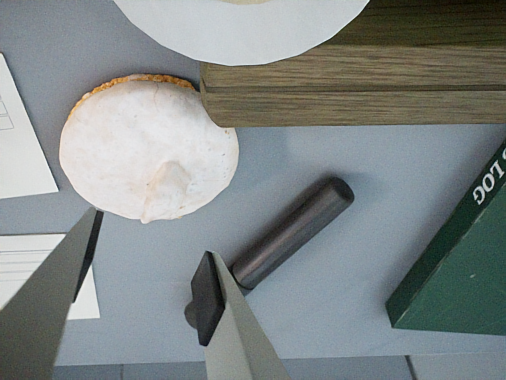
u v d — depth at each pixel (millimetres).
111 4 223
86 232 133
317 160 292
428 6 231
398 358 1997
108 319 362
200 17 168
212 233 319
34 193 282
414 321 372
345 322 397
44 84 244
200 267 158
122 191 263
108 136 243
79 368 1797
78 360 389
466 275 344
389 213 326
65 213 296
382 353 432
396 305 373
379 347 425
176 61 244
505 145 296
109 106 237
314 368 1922
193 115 244
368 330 408
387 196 316
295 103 221
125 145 245
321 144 285
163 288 347
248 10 168
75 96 249
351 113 227
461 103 231
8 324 85
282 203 310
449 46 212
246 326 122
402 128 284
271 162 289
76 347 378
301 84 215
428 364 2040
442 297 357
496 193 298
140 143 244
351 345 419
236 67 207
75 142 246
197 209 305
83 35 231
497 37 219
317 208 295
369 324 402
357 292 374
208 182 266
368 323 401
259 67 208
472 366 2063
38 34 228
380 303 386
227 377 113
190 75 249
